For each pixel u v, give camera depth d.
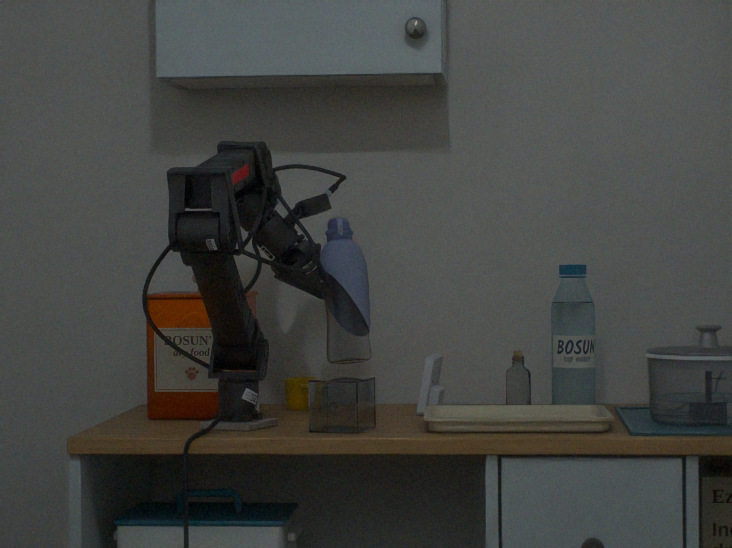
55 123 3.044
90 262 3.045
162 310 2.760
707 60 2.952
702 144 2.956
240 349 2.615
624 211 2.969
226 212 2.437
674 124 2.959
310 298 3.015
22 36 3.045
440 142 2.991
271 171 2.698
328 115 3.006
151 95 3.030
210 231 2.436
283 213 3.016
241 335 2.594
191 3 2.808
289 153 3.012
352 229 3.007
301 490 3.024
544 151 2.977
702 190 2.958
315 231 3.012
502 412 2.724
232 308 2.551
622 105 2.965
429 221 2.996
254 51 2.802
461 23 2.984
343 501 3.018
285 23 2.797
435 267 2.997
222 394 2.625
